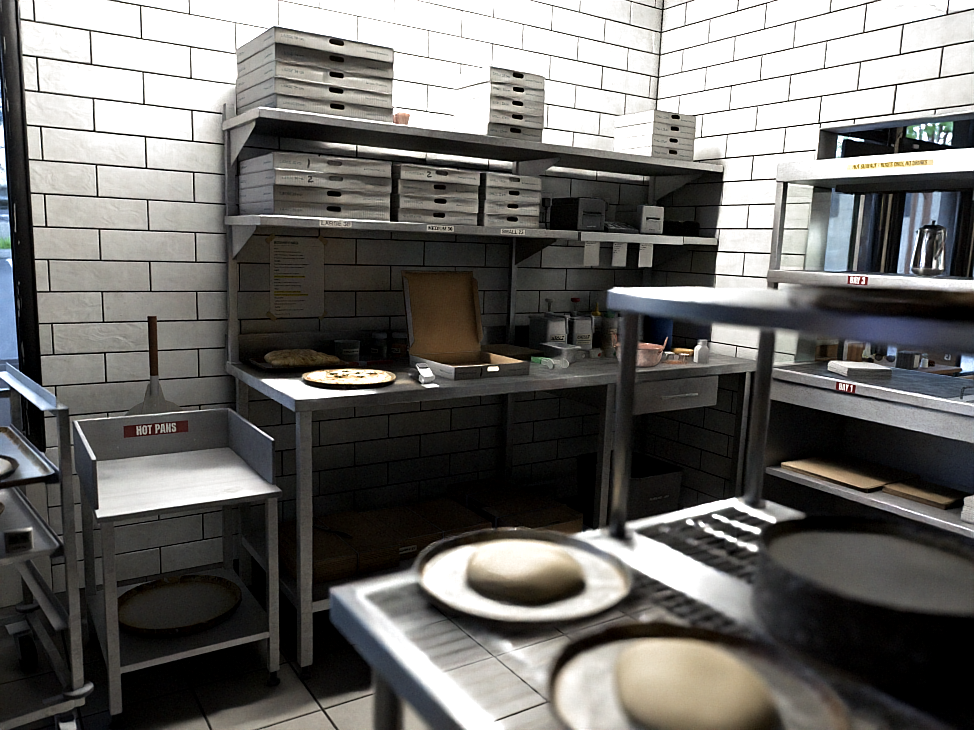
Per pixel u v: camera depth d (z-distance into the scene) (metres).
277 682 2.384
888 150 4.792
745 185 3.384
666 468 3.330
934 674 0.805
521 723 2.238
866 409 2.725
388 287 3.163
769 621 0.923
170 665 2.472
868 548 1.007
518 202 2.902
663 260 3.771
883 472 3.029
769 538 1.019
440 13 3.101
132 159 2.581
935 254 2.677
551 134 3.482
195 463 2.526
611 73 3.614
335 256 3.019
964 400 2.487
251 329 2.885
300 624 2.383
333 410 3.115
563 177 3.559
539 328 3.375
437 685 0.813
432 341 2.919
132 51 2.532
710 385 3.195
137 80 2.553
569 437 3.825
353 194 2.548
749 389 3.379
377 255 3.115
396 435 3.290
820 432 3.284
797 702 0.800
